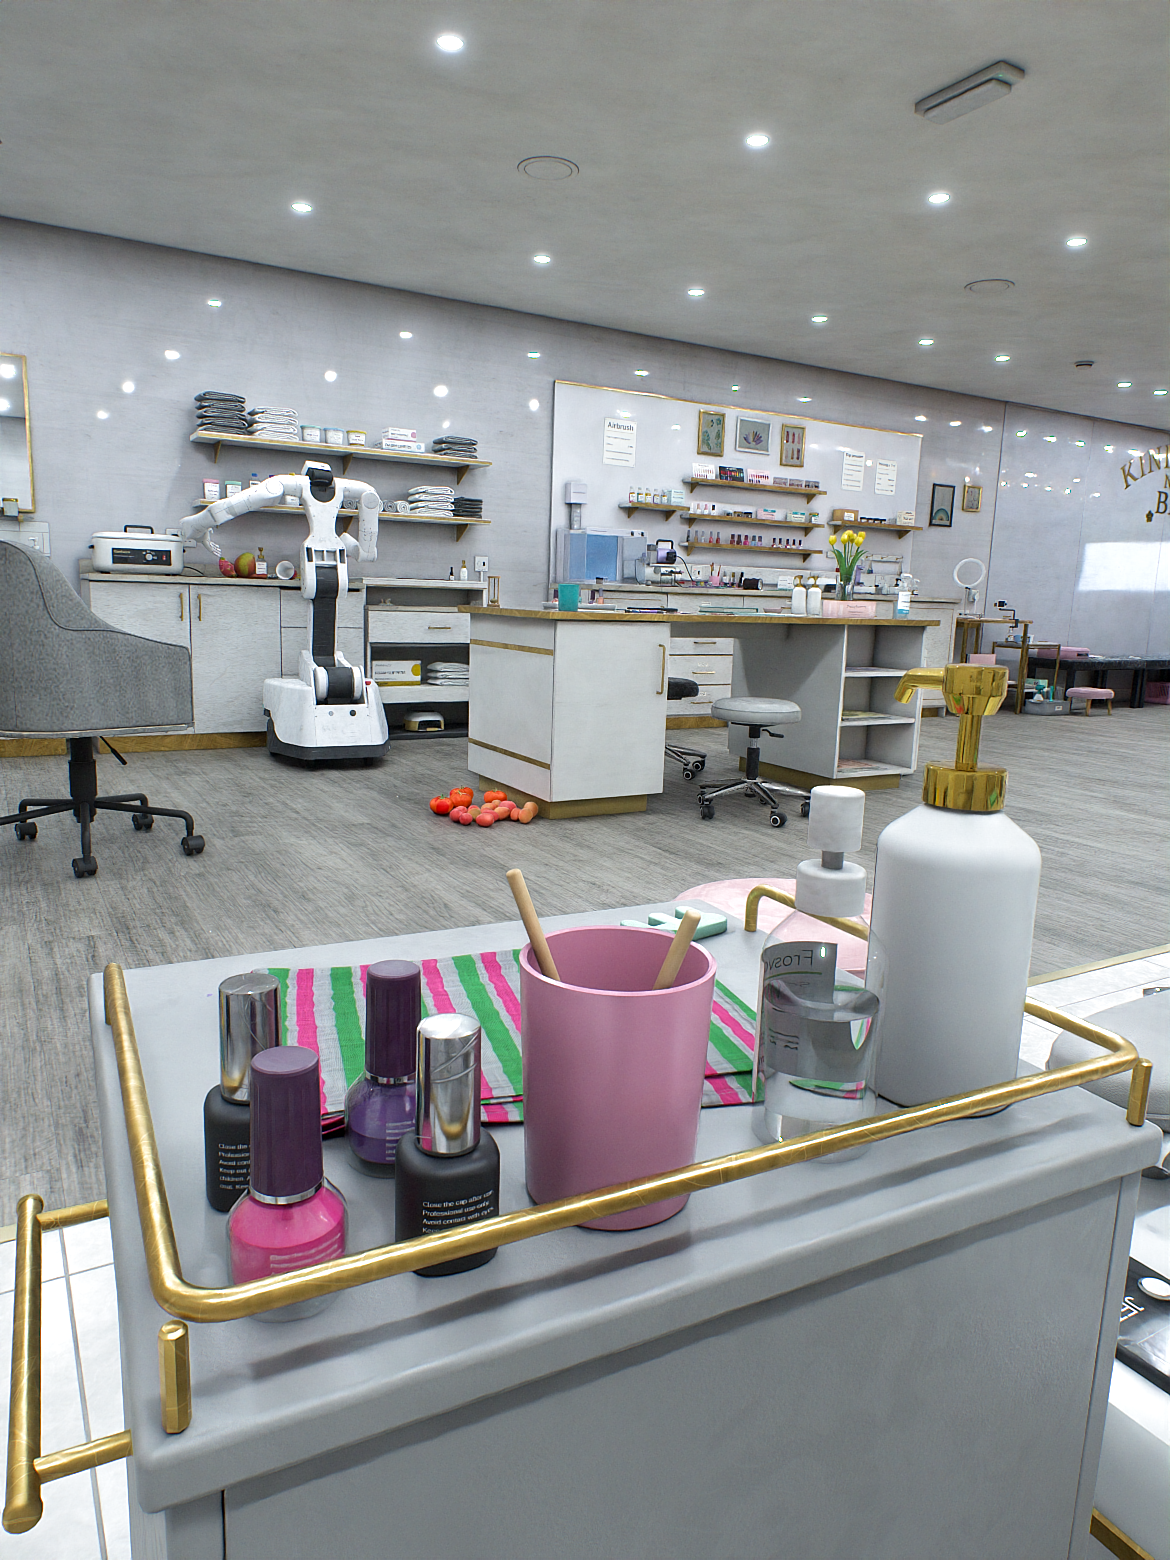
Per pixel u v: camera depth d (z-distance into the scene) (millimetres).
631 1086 329
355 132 3772
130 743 5059
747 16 2934
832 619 4303
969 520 8337
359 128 3738
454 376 5993
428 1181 310
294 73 3351
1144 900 3070
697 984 333
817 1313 352
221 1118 339
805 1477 365
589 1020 325
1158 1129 423
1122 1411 547
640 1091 330
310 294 5519
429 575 6127
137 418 5208
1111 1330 438
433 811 3890
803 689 4650
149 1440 253
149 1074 439
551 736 3770
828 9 2886
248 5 2964
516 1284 314
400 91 3448
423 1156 317
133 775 4479
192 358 5287
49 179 4320
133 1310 298
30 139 3928
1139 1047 738
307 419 5623
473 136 3772
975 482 8296
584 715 3804
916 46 3062
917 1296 375
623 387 6557
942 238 4660
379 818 3811
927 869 412
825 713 4538
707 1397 335
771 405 7158
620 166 3993
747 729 5009
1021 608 8831
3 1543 914
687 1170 319
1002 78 3169
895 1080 433
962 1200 371
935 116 3373
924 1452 394
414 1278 316
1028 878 411
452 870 3142
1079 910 2946
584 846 3495
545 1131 344
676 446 6804
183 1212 345
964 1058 419
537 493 6385
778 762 4828
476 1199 316
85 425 5099
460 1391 285
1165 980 2409
